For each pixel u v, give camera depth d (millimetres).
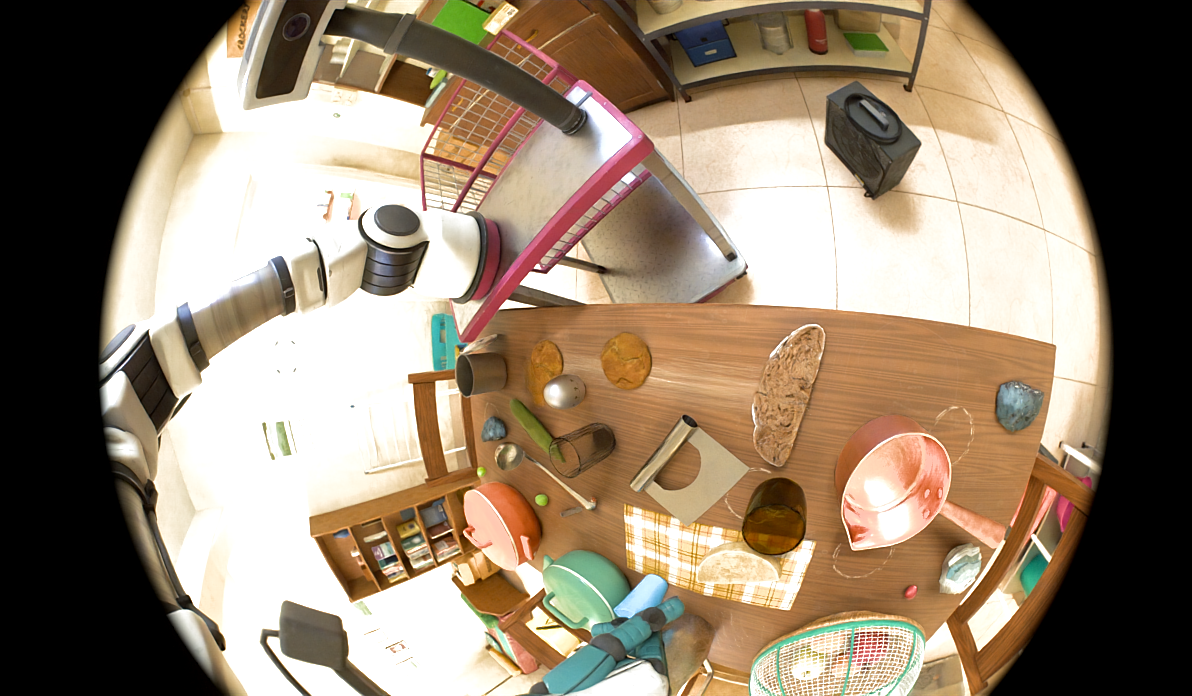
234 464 698
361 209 3037
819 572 266
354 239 255
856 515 229
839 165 665
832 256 763
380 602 1545
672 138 1051
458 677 2017
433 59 142
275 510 939
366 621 1339
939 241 471
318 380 1382
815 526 279
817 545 274
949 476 125
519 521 571
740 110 840
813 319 278
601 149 303
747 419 338
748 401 336
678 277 983
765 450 310
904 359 209
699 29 555
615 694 72
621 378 440
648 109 1089
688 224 934
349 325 1573
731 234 981
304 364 1280
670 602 139
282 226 1971
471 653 2322
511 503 594
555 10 457
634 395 438
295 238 2391
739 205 942
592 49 673
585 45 649
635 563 465
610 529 495
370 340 1734
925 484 171
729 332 344
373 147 1371
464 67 169
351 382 1617
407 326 1994
